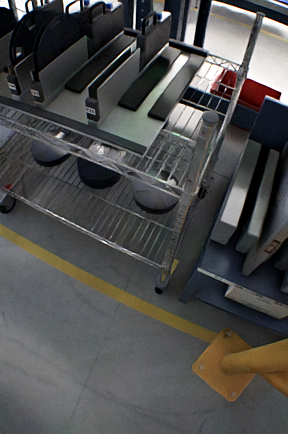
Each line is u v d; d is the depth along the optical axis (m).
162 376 1.072
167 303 1.226
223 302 1.100
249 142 0.980
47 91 0.659
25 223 1.368
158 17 0.709
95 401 1.004
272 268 0.881
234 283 0.856
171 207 1.070
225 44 2.341
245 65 0.825
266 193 0.876
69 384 1.029
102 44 0.788
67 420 0.954
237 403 1.022
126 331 1.156
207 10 1.678
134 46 0.848
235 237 0.929
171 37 1.220
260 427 0.967
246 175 0.905
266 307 1.028
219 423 0.979
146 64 0.752
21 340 1.097
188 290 1.076
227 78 1.835
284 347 0.601
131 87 0.718
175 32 1.190
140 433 0.950
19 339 1.098
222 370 1.058
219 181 1.563
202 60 0.809
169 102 0.696
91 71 0.748
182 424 0.975
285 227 0.607
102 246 1.338
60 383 1.027
